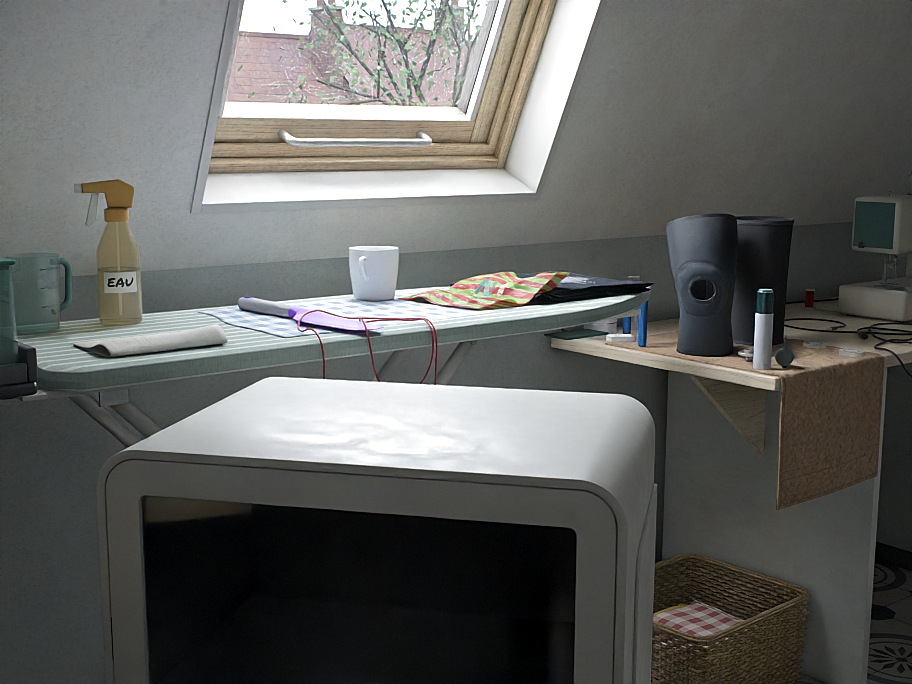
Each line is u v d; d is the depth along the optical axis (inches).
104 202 75.89
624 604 42.50
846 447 92.29
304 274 88.41
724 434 109.73
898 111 124.23
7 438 76.27
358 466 43.96
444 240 95.70
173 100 74.72
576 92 95.10
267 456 45.03
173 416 83.32
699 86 103.46
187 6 71.78
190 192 79.22
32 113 69.86
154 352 61.61
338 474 44.18
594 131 98.86
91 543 80.78
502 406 53.54
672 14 96.53
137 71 72.23
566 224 103.36
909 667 106.95
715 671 95.19
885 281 114.08
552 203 100.79
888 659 108.60
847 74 115.27
